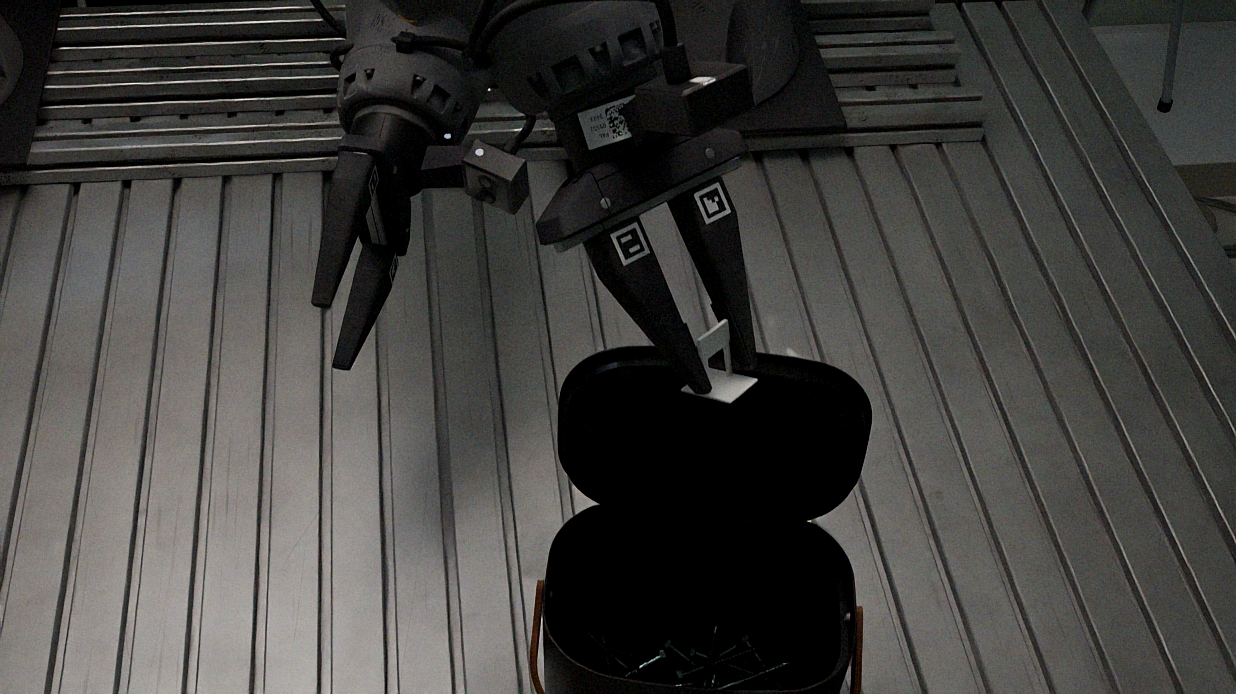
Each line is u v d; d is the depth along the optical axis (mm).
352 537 1174
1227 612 1161
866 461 1250
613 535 1046
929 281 1405
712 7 1432
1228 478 1254
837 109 1506
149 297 1347
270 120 1465
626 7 774
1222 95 2790
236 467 1217
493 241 1418
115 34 1568
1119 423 1295
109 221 1414
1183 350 1370
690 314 1362
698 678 1091
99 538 1163
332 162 1470
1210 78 2826
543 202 1460
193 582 1147
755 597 1087
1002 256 1434
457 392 1284
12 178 1436
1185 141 2689
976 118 1533
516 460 1235
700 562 1067
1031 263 1429
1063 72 1647
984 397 1306
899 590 1162
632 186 806
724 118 742
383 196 1063
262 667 1105
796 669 1102
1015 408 1299
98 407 1271
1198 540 1208
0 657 1087
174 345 1308
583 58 772
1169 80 2696
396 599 1137
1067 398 1310
